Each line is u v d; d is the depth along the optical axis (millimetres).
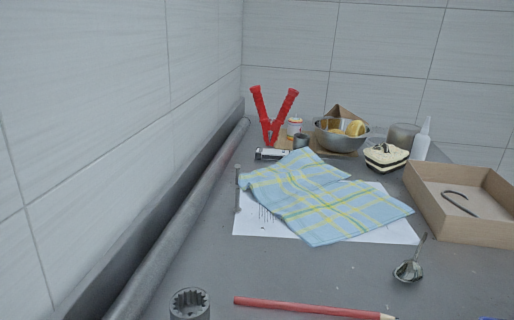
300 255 465
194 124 658
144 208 447
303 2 981
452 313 385
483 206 618
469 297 410
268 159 767
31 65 249
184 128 602
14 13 230
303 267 443
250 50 1059
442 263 466
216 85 795
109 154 367
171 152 551
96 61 327
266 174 684
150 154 471
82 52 305
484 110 1034
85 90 315
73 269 326
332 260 459
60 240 302
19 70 239
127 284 359
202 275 419
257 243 484
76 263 329
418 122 1077
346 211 569
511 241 496
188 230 474
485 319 356
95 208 352
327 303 388
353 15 977
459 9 933
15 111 239
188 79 594
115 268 364
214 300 383
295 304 373
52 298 302
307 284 415
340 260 460
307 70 1060
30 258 269
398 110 1071
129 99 398
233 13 890
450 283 430
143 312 347
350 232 513
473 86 1010
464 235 503
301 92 1091
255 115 1147
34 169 263
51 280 296
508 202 605
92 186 342
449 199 627
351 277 430
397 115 1078
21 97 243
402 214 571
